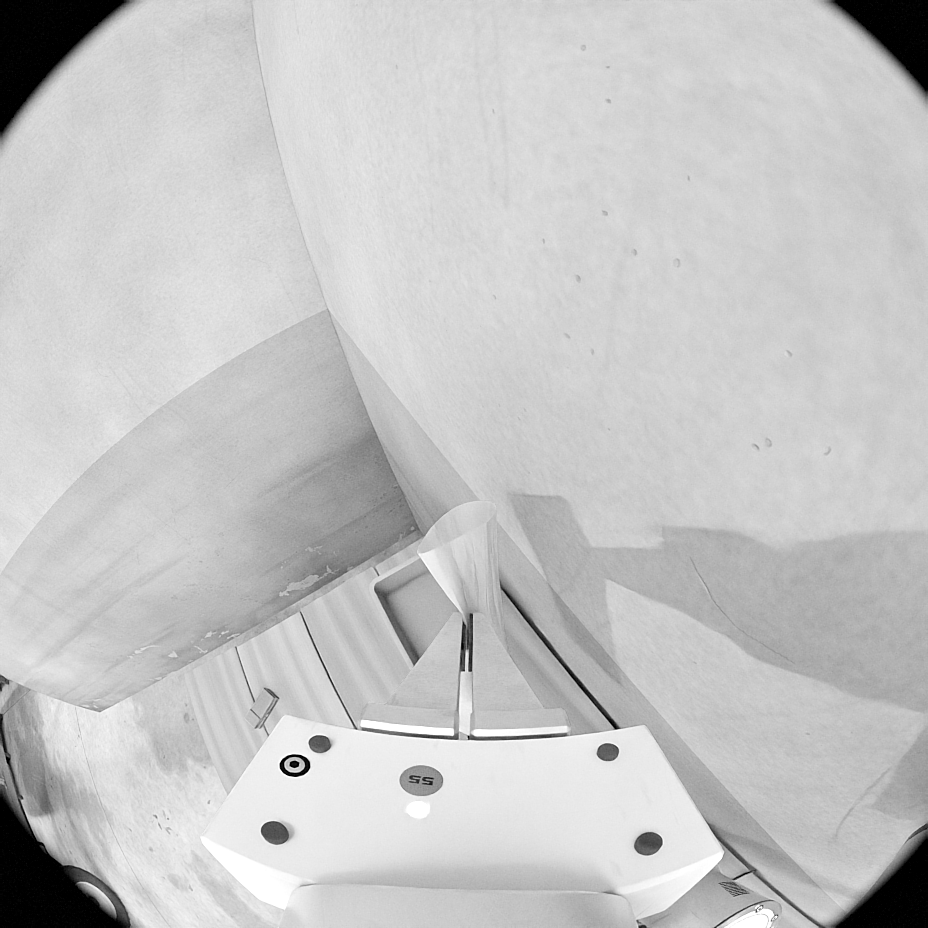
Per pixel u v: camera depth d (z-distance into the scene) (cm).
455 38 6.9
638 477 14.1
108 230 27.9
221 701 39.7
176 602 90.6
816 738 8.0
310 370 77.3
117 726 83.2
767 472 8.3
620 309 10.5
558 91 6.5
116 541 63.2
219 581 99.2
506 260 13.9
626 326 10.6
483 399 24.0
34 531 39.6
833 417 5.7
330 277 50.4
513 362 18.2
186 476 70.8
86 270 28.8
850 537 6.1
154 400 54.8
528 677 42.9
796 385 6.4
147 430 57.0
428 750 7.3
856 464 5.4
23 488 34.0
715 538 11.4
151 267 39.1
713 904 9.0
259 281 56.2
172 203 34.3
